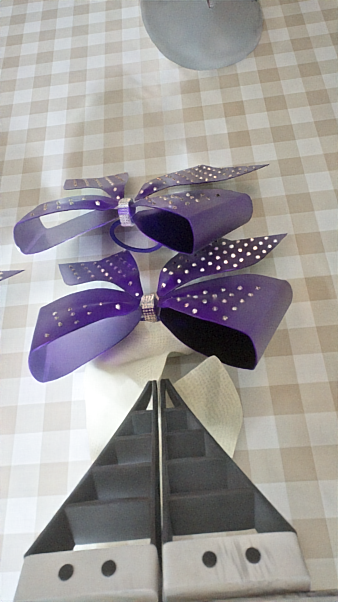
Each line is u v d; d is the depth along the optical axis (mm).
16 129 452
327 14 475
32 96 473
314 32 464
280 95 428
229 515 138
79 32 515
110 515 136
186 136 419
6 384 325
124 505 134
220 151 405
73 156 425
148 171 404
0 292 363
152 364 221
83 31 515
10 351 337
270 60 453
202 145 411
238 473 141
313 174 380
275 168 388
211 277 346
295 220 360
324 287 330
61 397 316
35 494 288
